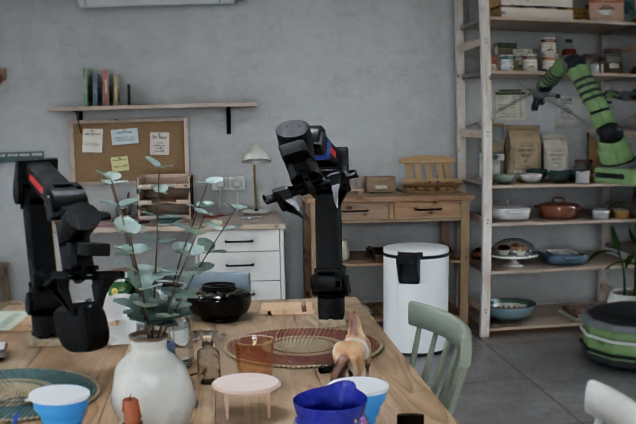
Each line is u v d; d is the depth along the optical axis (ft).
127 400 3.489
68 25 14.480
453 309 14.881
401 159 14.863
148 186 13.841
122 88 14.741
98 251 4.705
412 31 15.151
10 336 6.047
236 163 15.139
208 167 15.096
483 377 11.986
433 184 14.549
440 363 6.103
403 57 15.199
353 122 15.263
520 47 15.402
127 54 14.668
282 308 6.827
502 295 16.010
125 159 14.877
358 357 4.428
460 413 10.465
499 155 14.920
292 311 6.806
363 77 15.172
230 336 6.107
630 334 11.679
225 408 4.307
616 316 12.338
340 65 15.099
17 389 4.722
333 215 6.240
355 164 15.369
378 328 6.301
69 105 14.678
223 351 5.693
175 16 14.667
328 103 15.169
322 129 5.556
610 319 12.163
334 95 15.161
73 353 5.608
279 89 15.043
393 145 15.397
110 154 14.841
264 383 4.377
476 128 15.518
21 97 14.562
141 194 14.266
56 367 5.259
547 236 15.950
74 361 5.410
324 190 6.237
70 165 14.824
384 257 13.407
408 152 15.443
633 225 16.120
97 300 4.921
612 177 11.806
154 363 3.876
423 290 13.075
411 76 15.261
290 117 15.131
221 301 6.422
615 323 11.902
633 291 13.734
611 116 11.792
